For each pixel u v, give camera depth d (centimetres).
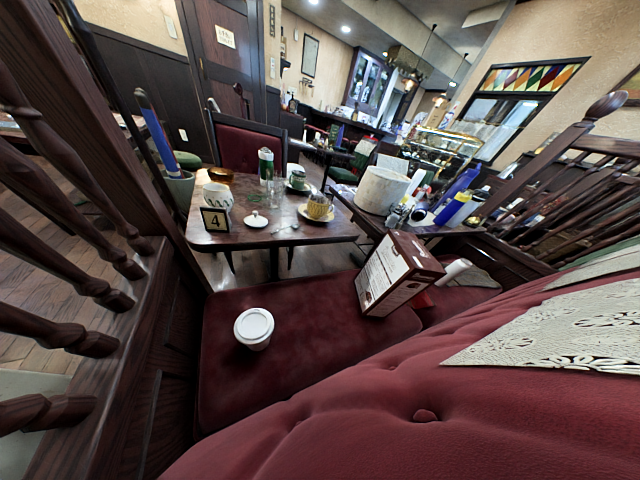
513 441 6.8
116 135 26.2
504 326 20.5
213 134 83.5
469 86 263.5
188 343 42.4
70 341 16.7
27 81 19.1
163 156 91.9
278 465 11.0
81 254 94.9
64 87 20.2
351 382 23.2
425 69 357.6
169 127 208.2
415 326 59.7
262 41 183.3
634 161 60.8
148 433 23.7
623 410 6.4
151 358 27.8
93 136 23.8
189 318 45.8
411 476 6.9
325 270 132.3
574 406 7.2
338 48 374.3
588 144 67.4
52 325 15.6
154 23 154.7
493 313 32.1
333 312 55.4
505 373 11.3
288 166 175.0
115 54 159.2
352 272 73.0
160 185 83.5
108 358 20.7
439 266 37.9
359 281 62.6
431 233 70.8
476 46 317.6
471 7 242.3
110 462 17.1
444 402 12.3
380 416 12.6
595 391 7.6
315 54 367.9
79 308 75.2
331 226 54.3
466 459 6.8
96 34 148.9
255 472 12.5
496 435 7.4
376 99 364.5
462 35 300.9
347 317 55.0
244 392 35.5
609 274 30.3
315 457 10.3
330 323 52.1
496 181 225.5
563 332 13.4
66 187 135.2
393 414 13.5
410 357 25.9
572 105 189.1
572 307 18.3
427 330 46.7
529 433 7.2
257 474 11.3
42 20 17.7
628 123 164.5
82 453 15.5
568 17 182.7
